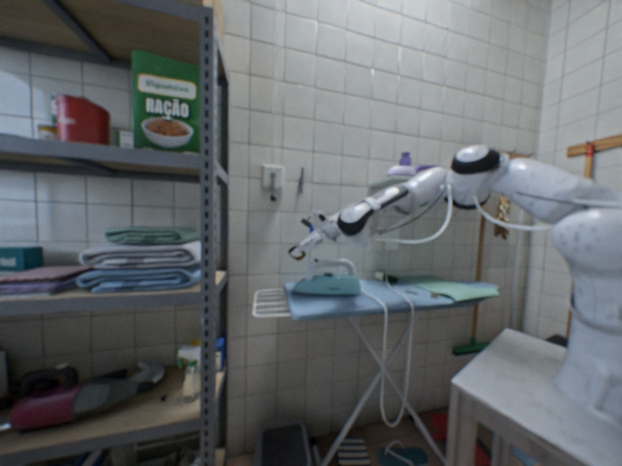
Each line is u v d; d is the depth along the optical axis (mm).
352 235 635
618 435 329
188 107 649
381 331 1122
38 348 763
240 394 957
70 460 811
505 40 1199
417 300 775
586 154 1086
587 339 389
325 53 950
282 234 956
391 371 1158
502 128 1237
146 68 618
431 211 1151
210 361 632
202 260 607
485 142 1212
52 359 775
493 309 1317
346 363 1082
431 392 1237
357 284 796
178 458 800
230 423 954
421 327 1187
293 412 1027
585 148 1115
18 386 680
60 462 804
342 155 1004
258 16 871
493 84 1199
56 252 757
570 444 312
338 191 1009
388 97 1042
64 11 567
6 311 508
